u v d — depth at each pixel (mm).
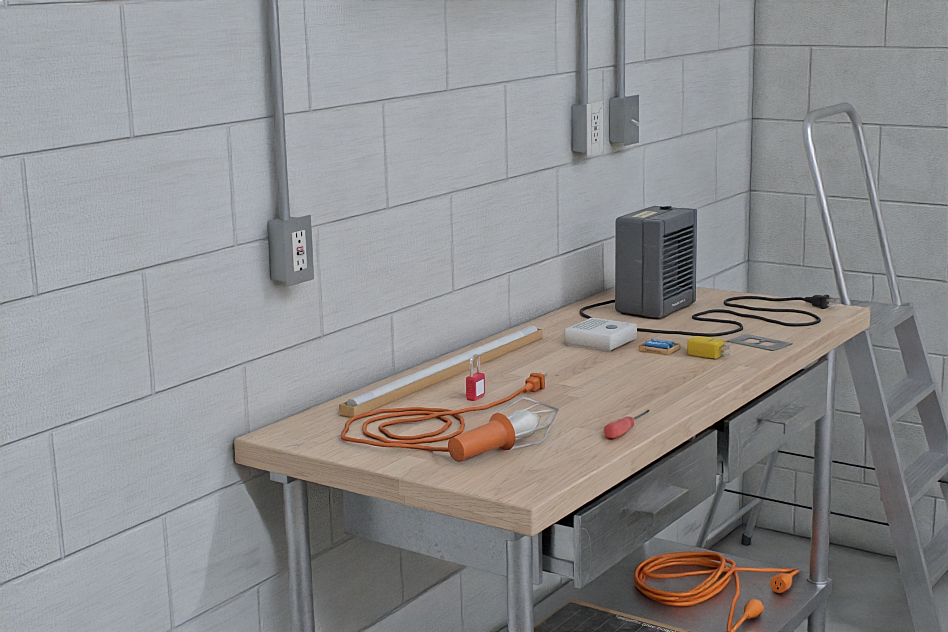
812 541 3277
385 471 2221
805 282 3993
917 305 3822
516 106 2994
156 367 2242
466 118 2850
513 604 2181
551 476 2183
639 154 3465
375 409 2528
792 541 4147
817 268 3963
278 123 2370
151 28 2148
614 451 2286
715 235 3879
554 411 2377
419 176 2746
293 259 2406
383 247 2681
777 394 2841
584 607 3189
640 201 3499
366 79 2579
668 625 3095
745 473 4236
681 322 3073
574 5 3134
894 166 3775
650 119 3489
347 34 2520
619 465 2264
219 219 2316
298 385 2529
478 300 2966
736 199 3962
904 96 3720
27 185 1998
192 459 2333
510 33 2941
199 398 2329
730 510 4199
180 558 2339
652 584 3307
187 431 2316
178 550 2333
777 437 2869
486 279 2981
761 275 4066
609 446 2310
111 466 2191
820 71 3836
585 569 2266
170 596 2331
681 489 2470
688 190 3709
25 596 2085
